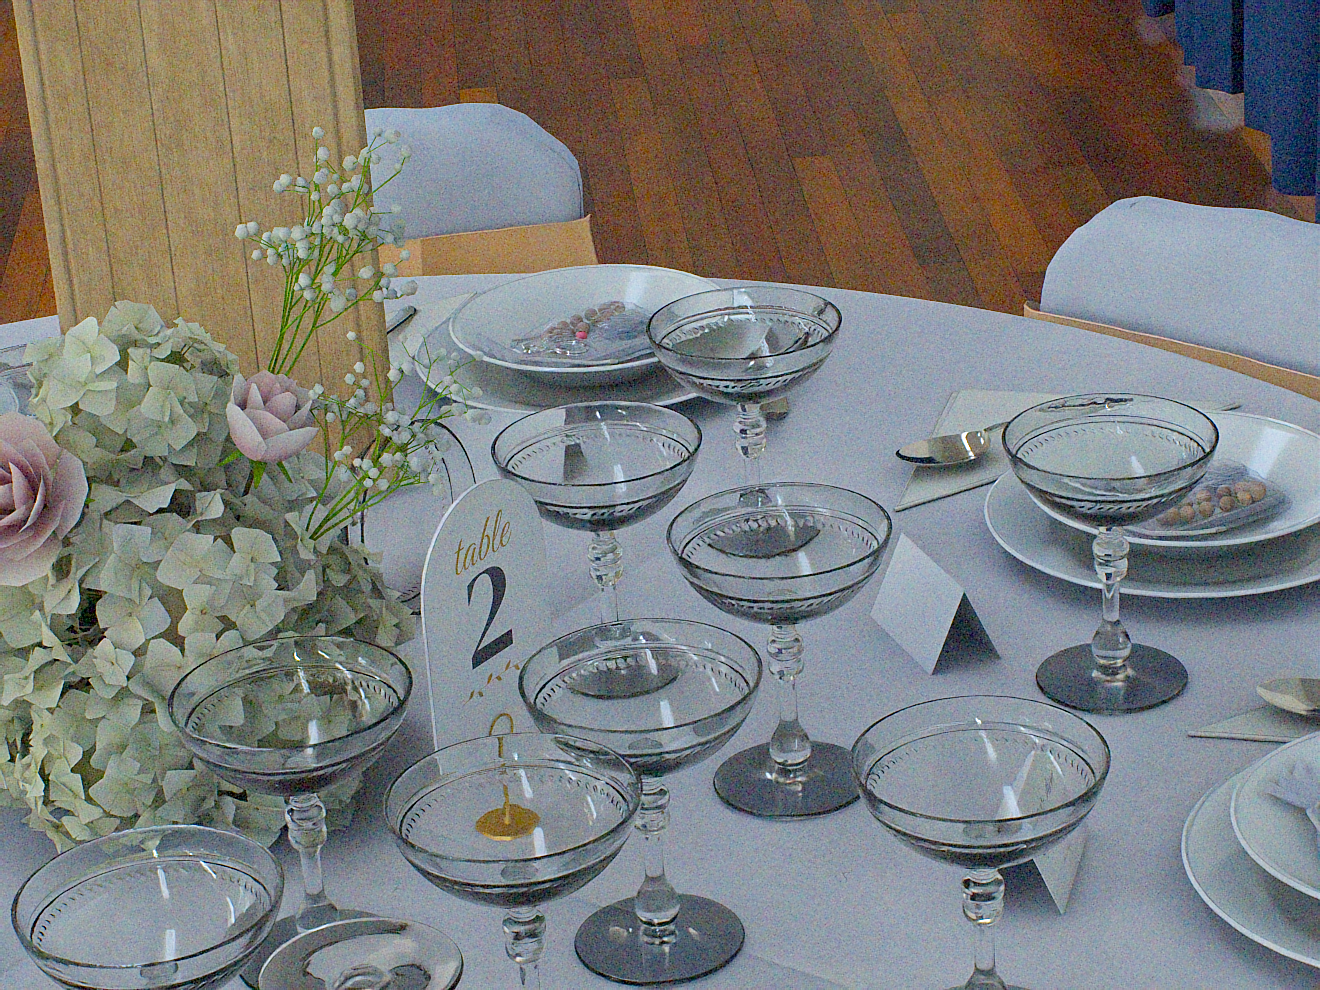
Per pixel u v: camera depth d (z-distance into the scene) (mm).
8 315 4662
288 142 2126
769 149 5108
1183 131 5067
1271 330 2379
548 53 5628
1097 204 4800
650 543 2123
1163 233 2433
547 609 1786
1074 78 5333
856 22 5682
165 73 2124
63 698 1741
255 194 2146
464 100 5422
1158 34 5517
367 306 2162
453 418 2213
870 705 1910
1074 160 4977
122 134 2148
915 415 2281
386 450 1784
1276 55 4651
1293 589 2009
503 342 2393
